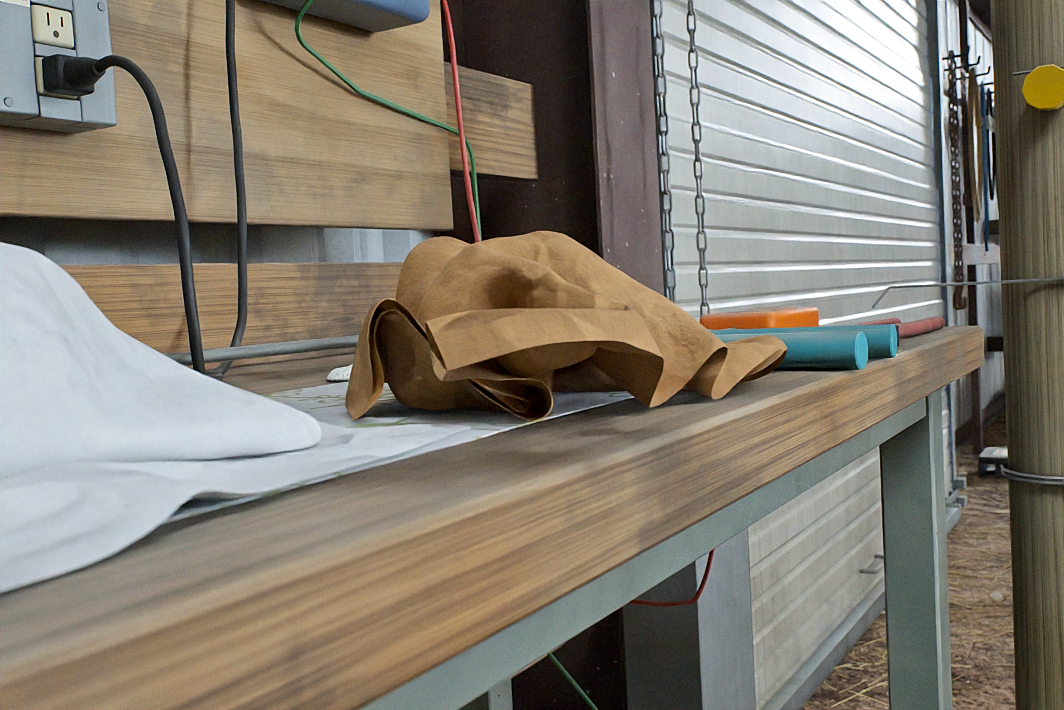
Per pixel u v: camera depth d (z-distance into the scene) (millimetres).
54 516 260
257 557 236
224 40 1016
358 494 307
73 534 252
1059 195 1027
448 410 508
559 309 415
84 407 323
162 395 368
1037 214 1040
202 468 336
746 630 1623
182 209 729
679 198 1863
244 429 363
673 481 395
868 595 2821
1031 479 1064
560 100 1633
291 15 1094
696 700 1479
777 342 521
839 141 2781
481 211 1726
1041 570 1067
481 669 356
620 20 1564
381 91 1216
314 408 555
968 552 3391
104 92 841
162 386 380
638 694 1527
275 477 317
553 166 1649
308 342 847
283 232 1381
